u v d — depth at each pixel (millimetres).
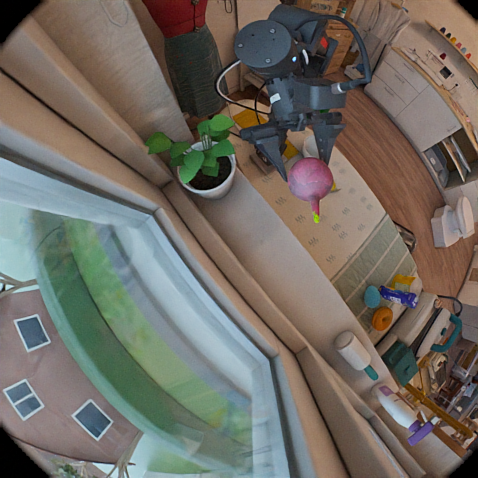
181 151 165
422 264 1387
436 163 1295
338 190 516
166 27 369
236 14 619
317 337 317
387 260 506
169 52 533
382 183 1458
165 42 475
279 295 325
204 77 776
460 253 1389
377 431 182
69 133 79
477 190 803
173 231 225
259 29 92
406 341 398
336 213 521
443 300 1340
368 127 1515
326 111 1300
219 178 275
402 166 1479
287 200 524
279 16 98
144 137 244
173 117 252
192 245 244
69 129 80
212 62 705
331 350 314
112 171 135
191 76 726
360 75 1390
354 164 1471
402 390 581
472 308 929
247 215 337
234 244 333
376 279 501
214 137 211
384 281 500
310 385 176
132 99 164
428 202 1446
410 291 398
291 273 329
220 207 339
